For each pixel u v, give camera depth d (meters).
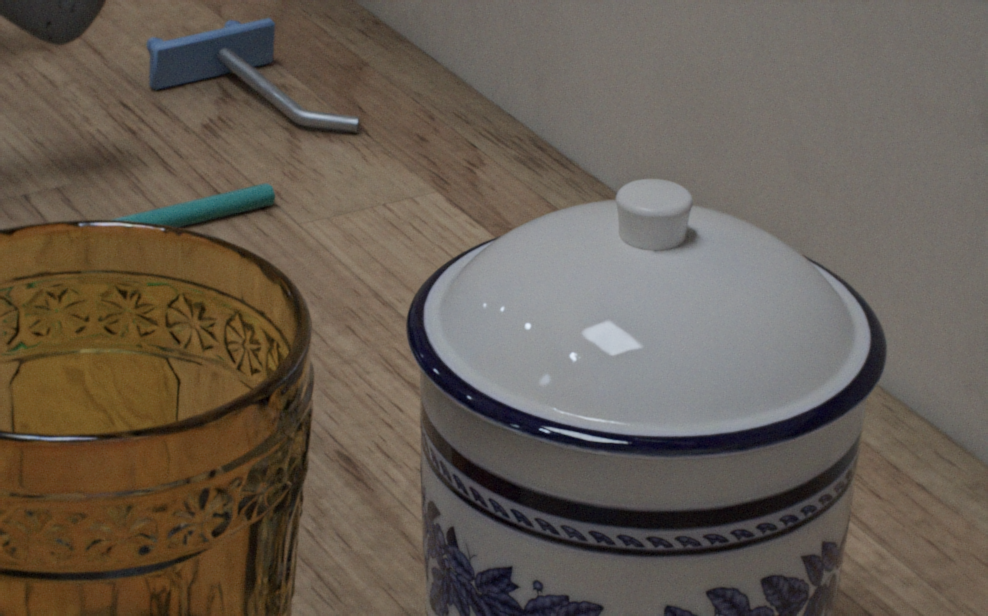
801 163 0.703
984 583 0.616
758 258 0.524
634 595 0.514
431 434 0.529
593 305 0.509
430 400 0.526
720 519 0.507
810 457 0.512
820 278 0.534
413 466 0.650
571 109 0.794
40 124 0.801
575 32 0.782
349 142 0.797
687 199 0.519
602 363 0.503
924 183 0.662
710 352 0.504
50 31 0.744
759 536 0.513
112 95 0.819
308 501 0.636
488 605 0.528
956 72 0.643
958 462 0.659
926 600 0.610
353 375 0.685
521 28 0.807
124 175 0.775
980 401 0.662
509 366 0.509
